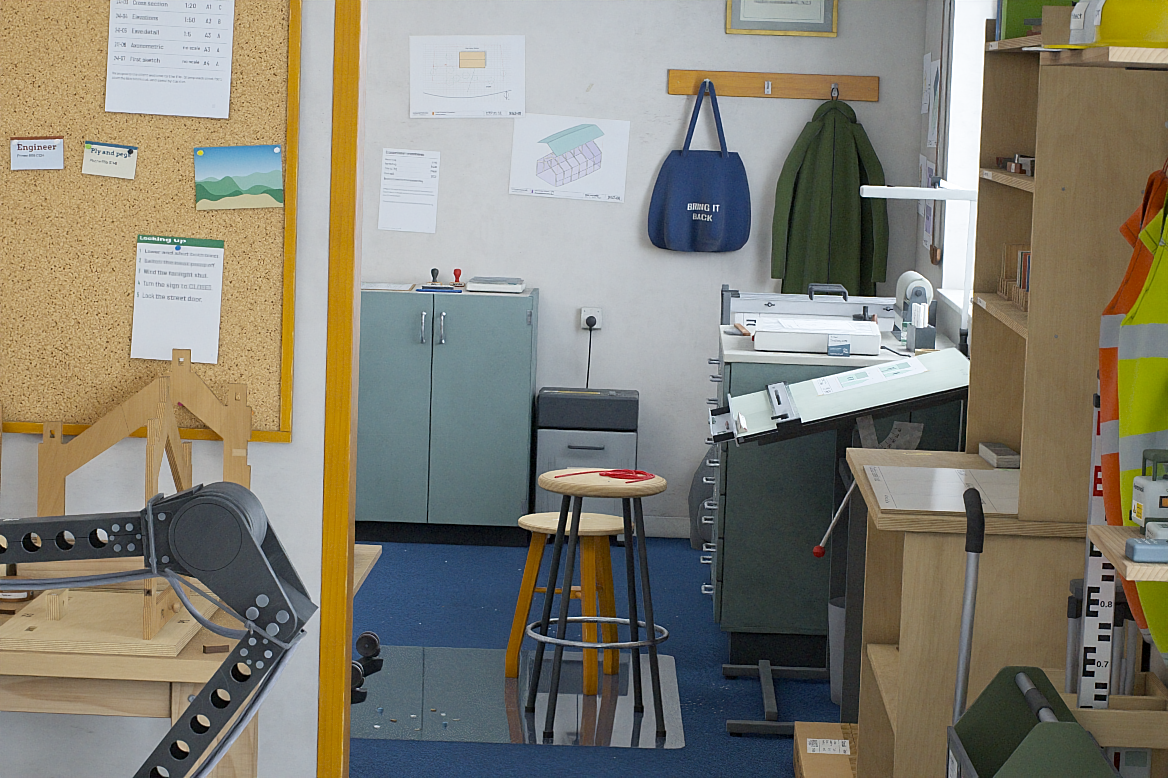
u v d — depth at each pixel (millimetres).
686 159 10453
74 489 4976
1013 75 6004
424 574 9680
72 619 4574
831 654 7848
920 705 5188
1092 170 5078
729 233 10452
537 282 10577
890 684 5716
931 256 9600
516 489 10231
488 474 10229
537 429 10335
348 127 4891
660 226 10468
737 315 9320
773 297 9378
